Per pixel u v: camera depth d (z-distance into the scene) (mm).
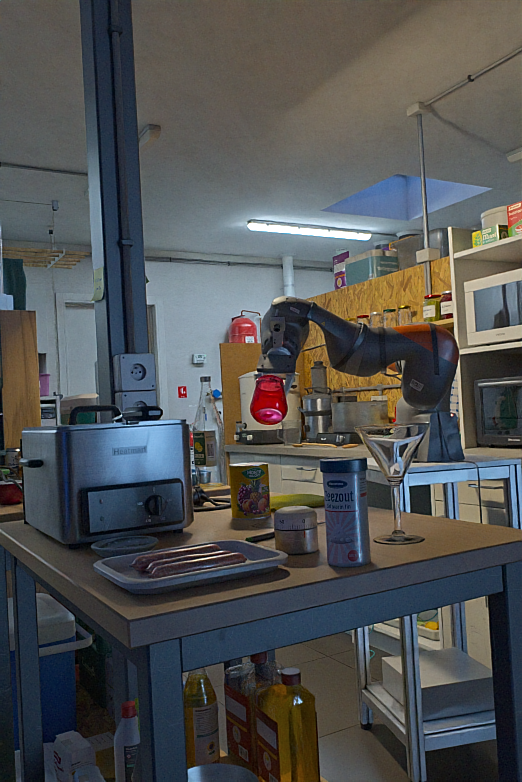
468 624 2623
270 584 823
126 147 1653
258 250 6626
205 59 2980
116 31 1631
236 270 6783
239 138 3868
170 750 756
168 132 3732
